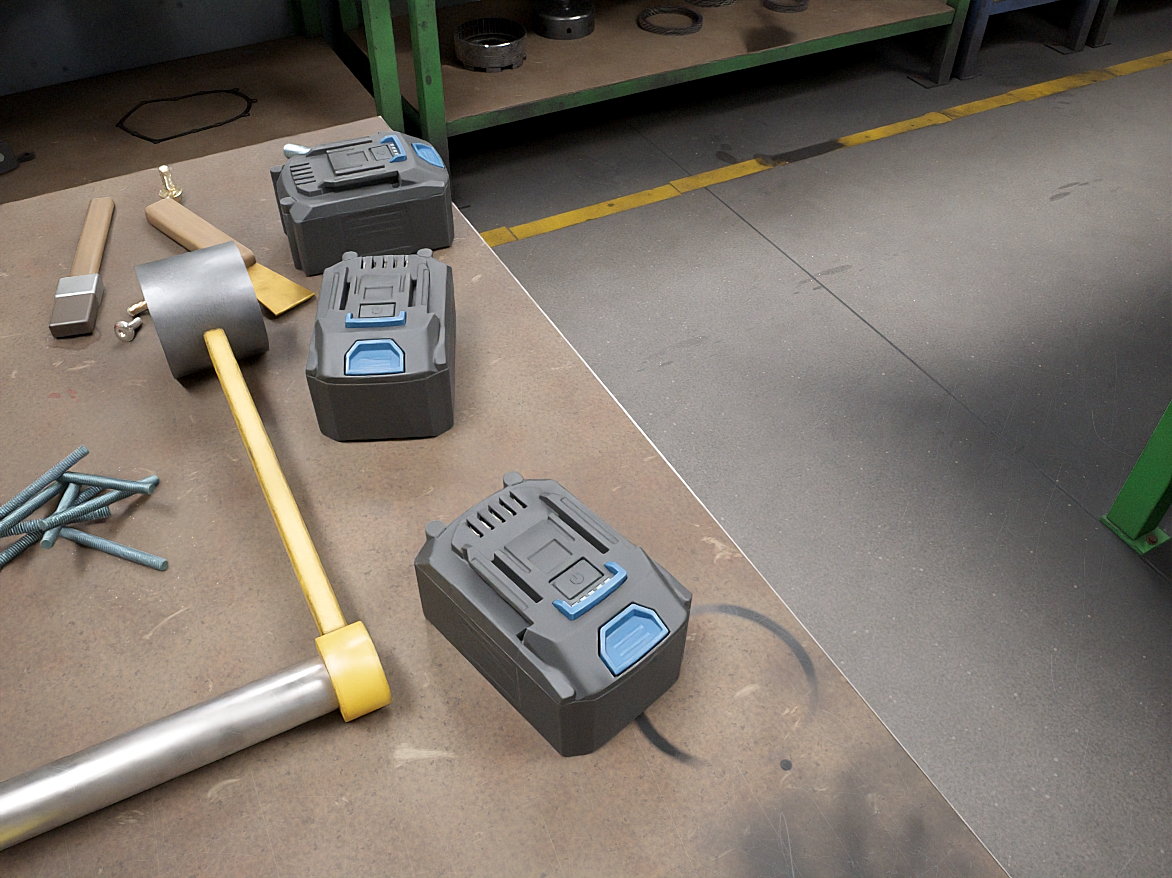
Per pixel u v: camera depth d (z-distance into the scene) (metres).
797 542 1.558
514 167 2.396
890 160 2.451
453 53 2.352
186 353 0.576
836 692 0.457
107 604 0.487
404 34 2.432
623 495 0.545
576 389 0.608
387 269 0.595
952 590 1.492
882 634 1.434
